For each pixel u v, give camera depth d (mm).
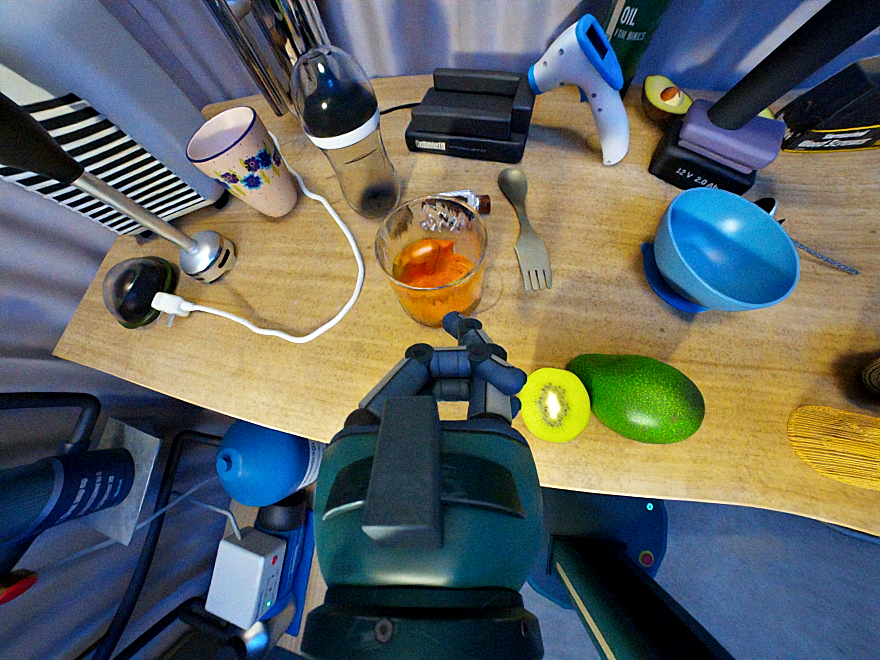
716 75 318
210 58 399
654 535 646
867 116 235
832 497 164
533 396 192
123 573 436
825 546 739
